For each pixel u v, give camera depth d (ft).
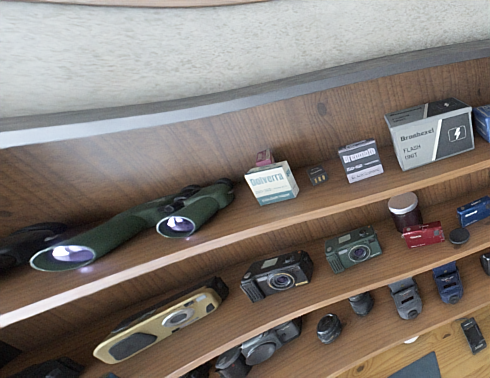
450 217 2.421
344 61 1.967
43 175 1.509
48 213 1.569
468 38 2.289
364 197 1.539
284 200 1.574
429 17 2.109
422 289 2.503
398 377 2.426
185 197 1.507
